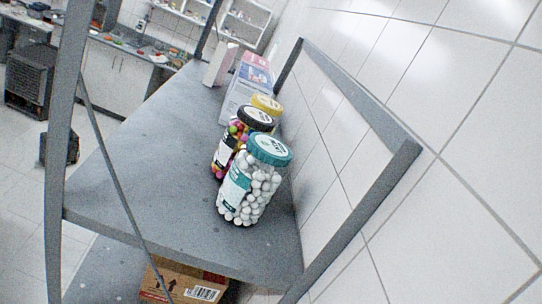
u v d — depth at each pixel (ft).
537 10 0.895
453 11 1.413
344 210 1.763
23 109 8.459
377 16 2.384
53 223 1.415
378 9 2.406
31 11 9.143
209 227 1.823
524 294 0.656
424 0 1.734
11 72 7.707
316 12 4.900
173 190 1.946
